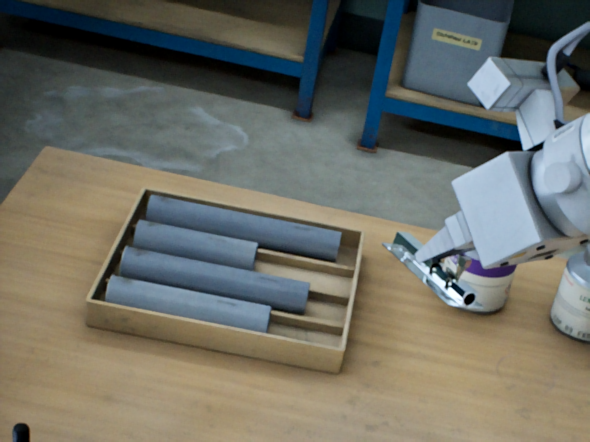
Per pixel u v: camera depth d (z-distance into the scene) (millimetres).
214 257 1173
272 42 3262
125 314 1075
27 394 1000
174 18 3273
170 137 3100
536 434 1080
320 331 1136
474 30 3046
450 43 3078
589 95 3364
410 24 3552
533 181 745
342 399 1070
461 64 3106
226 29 3277
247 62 3240
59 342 1062
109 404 1009
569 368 1172
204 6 3379
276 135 3216
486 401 1106
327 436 1026
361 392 1083
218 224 1213
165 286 1097
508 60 747
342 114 3391
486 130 3167
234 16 3360
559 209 739
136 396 1023
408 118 3448
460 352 1160
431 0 3263
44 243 1182
